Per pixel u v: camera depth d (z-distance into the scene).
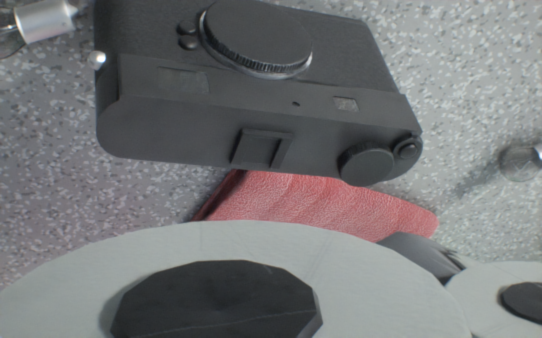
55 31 0.297
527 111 0.417
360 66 0.313
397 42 0.359
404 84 0.382
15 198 0.391
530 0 0.354
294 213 0.428
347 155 0.290
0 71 0.327
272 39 0.293
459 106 0.403
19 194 0.389
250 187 0.398
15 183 0.382
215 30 0.283
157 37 0.279
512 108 0.413
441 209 0.476
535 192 0.482
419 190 0.455
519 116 0.419
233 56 0.278
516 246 0.530
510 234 0.516
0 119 0.348
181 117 0.261
